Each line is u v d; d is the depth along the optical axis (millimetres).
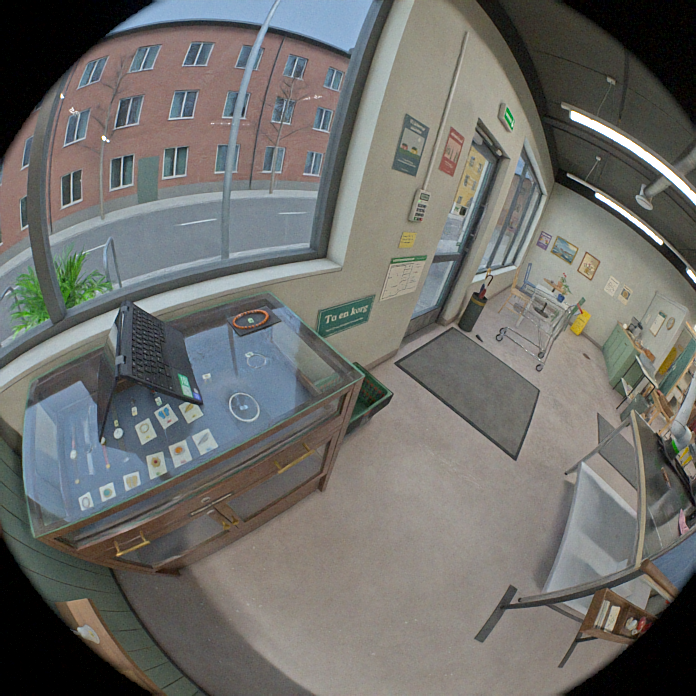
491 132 1218
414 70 592
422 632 633
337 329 1406
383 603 775
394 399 1886
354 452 1471
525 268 5250
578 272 4255
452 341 2723
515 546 1044
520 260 4930
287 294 1011
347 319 1418
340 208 1026
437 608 752
